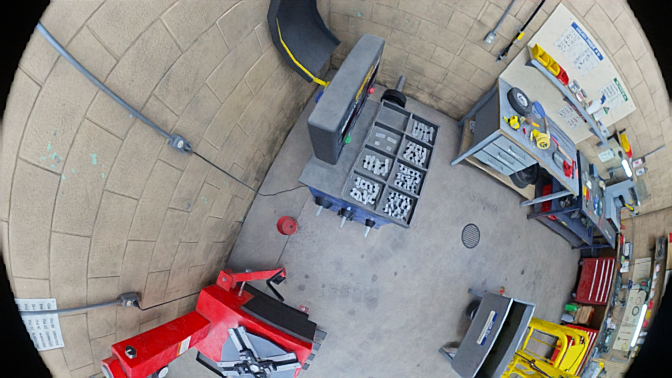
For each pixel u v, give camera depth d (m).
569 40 0.506
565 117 1.028
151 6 0.288
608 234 0.907
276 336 1.062
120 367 0.272
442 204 1.859
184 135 0.769
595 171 0.995
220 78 0.823
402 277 1.704
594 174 0.990
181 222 0.945
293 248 1.756
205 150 0.963
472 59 1.268
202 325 0.960
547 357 1.248
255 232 1.780
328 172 1.018
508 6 0.671
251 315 1.158
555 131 1.141
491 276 1.682
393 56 1.681
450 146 2.002
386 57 1.731
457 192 1.888
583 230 1.372
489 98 1.460
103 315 0.382
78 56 0.145
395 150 1.050
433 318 1.600
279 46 0.992
